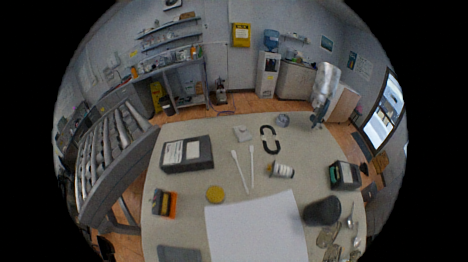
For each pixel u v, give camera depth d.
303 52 1.478
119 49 0.805
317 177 0.228
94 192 0.166
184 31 1.090
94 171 0.234
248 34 1.178
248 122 0.378
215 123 0.378
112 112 0.666
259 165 0.269
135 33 0.744
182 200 0.209
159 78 1.661
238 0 0.717
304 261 0.081
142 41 0.953
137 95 1.243
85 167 0.227
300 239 0.129
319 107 0.306
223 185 0.237
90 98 1.097
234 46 1.339
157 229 0.151
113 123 0.512
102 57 0.641
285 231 0.151
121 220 0.552
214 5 0.782
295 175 0.242
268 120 0.385
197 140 0.271
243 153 0.295
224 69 1.801
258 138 0.329
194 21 0.983
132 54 1.050
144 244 0.111
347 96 0.920
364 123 1.182
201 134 0.345
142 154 0.429
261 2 0.723
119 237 0.370
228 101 1.975
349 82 1.363
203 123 0.381
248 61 1.713
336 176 0.191
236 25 1.045
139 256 0.314
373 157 0.873
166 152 0.245
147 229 0.144
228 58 1.637
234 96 2.107
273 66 1.591
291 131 0.346
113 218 0.282
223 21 1.063
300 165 0.259
